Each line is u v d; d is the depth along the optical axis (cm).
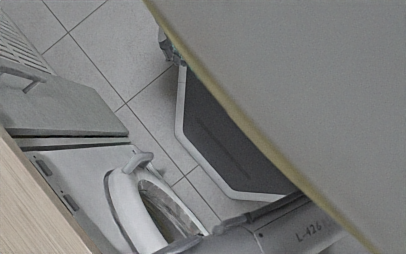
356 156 8.9
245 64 9.2
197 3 9.2
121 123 142.1
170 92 147.6
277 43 9.0
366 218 9.3
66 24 150.9
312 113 9.0
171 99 147.6
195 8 9.3
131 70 148.8
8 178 58.0
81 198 77.9
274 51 9.0
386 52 8.8
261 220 41.2
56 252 57.3
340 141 8.9
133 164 95.6
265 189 119.0
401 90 8.7
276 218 41.6
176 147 147.1
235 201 145.2
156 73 148.1
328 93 8.9
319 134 9.0
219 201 145.6
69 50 150.6
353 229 11.9
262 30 9.0
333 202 10.4
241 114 12.3
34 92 90.6
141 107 148.3
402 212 8.8
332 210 12.0
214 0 9.1
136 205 86.0
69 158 86.6
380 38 8.8
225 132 120.1
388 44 8.8
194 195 146.3
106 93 149.3
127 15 149.3
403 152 8.7
